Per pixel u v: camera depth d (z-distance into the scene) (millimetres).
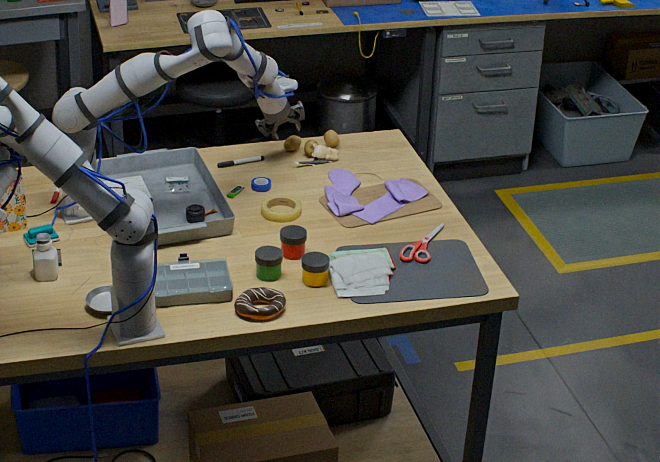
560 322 4397
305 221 3242
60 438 3376
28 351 2716
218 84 4908
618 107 5512
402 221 3260
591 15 4946
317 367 3528
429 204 3333
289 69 5593
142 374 3675
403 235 3201
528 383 4090
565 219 5014
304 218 3255
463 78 4968
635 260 4770
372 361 3561
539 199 5146
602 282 4629
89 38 5250
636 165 5452
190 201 3301
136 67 2949
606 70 5843
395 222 3255
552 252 4794
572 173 5361
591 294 4557
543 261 4741
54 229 3162
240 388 3547
